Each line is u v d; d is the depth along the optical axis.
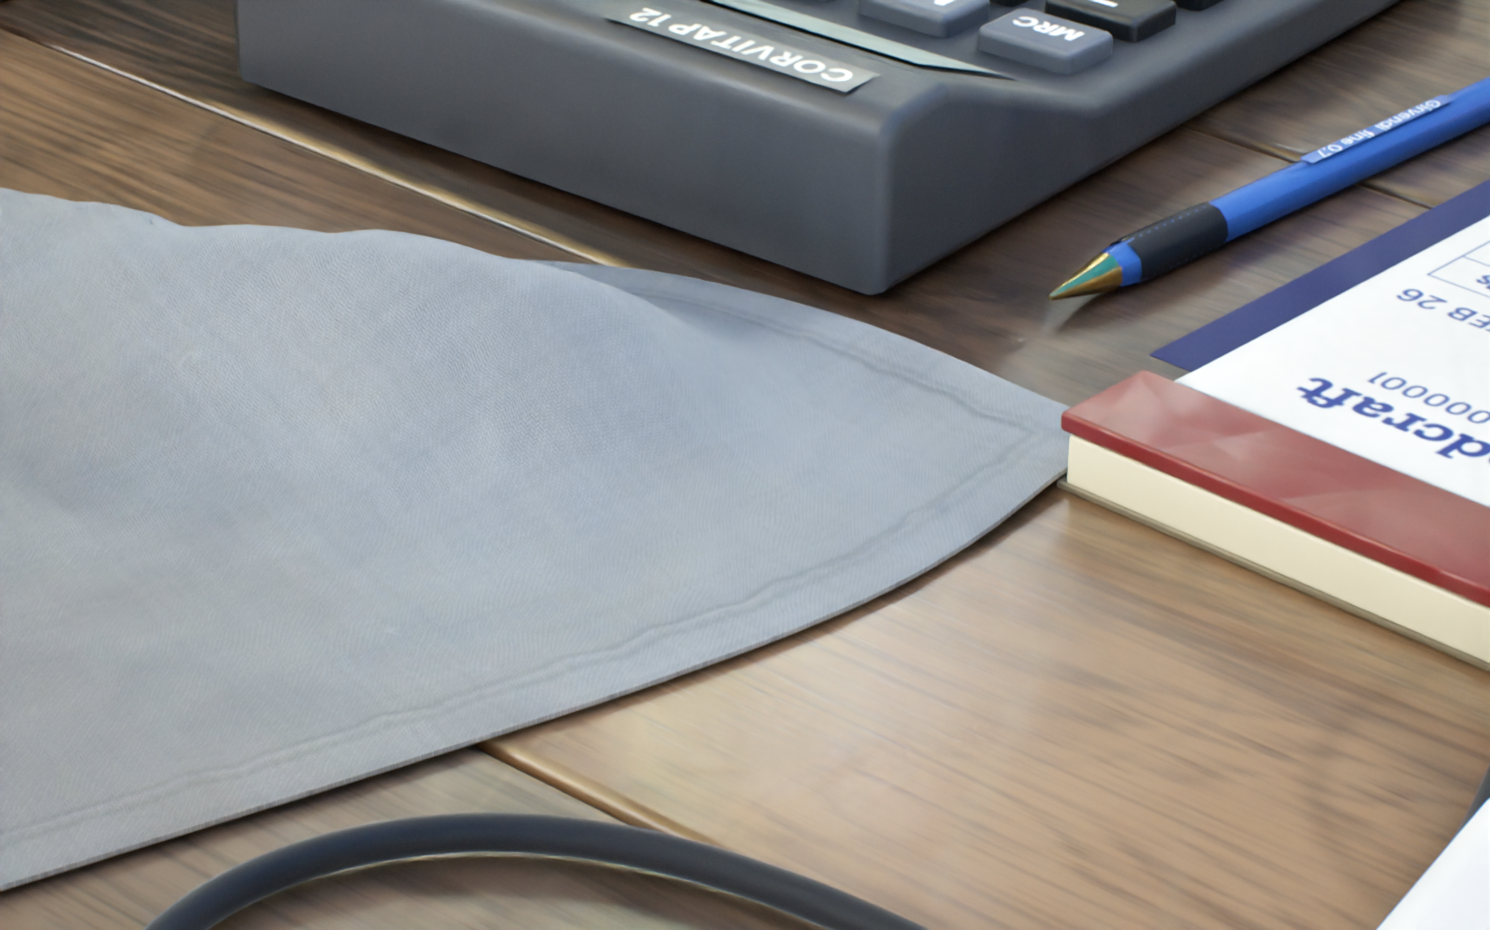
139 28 0.767
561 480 0.601
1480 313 0.642
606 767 0.544
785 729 0.553
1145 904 0.518
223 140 0.722
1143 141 0.718
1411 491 0.588
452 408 0.607
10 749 0.543
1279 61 0.748
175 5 0.778
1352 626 0.580
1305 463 0.595
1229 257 0.687
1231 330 0.639
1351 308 0.643
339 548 0.591
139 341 0.627
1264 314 0.644
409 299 0.613
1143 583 0.589
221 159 0.715
